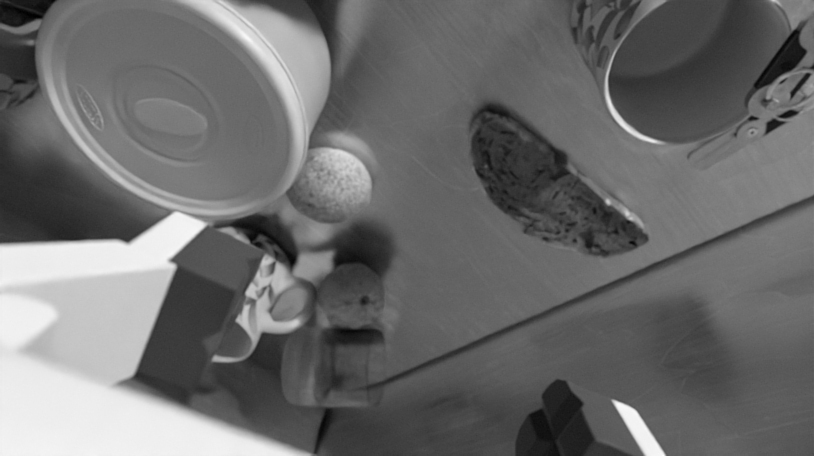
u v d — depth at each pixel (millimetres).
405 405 590
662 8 318
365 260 508
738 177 395
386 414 604
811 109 354
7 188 506
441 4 340
